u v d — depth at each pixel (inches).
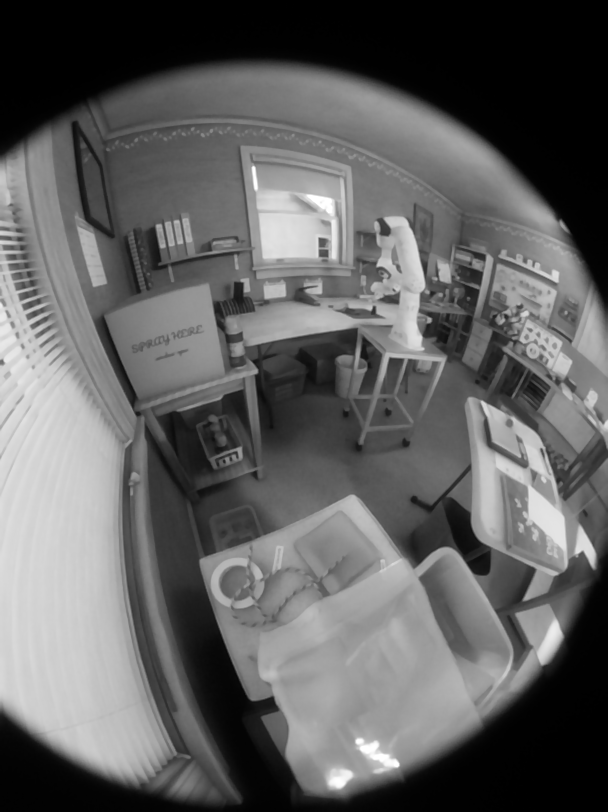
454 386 73.24
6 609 3.04
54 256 9.79
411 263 26.32
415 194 41.22
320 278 64.11
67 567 8.18
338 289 68.91
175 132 18.36
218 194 36.72
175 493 39.60
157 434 33.06
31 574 5.51
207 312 24.46
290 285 63.21
